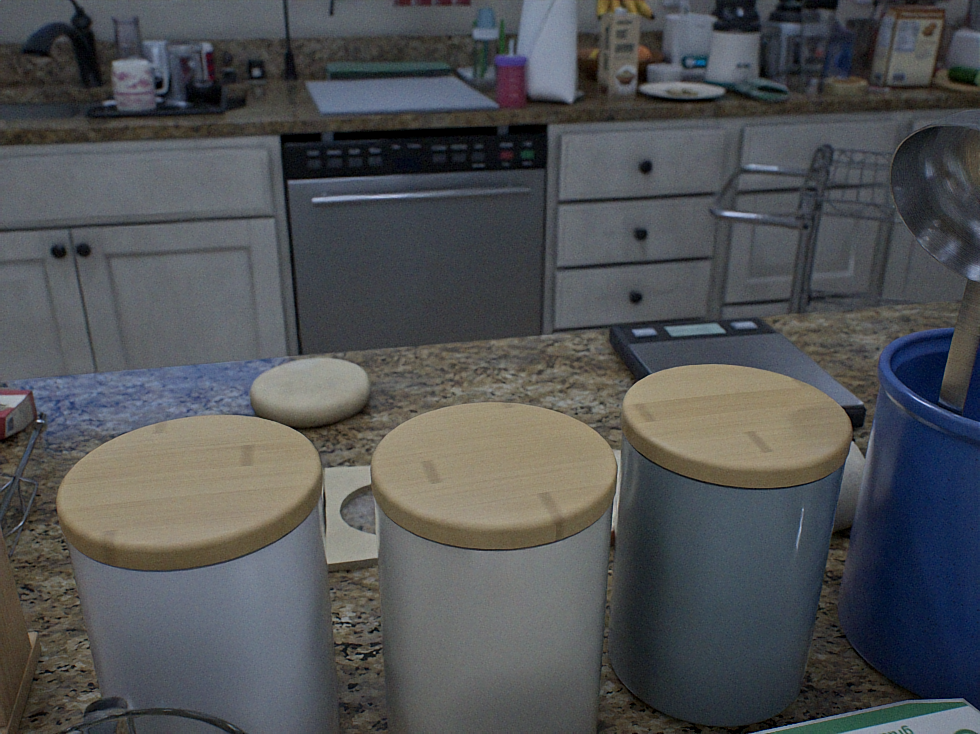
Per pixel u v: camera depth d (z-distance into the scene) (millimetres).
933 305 1067
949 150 440
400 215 2191
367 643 563
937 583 493
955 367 458
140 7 2487
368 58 2644
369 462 752
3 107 2397
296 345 2288
